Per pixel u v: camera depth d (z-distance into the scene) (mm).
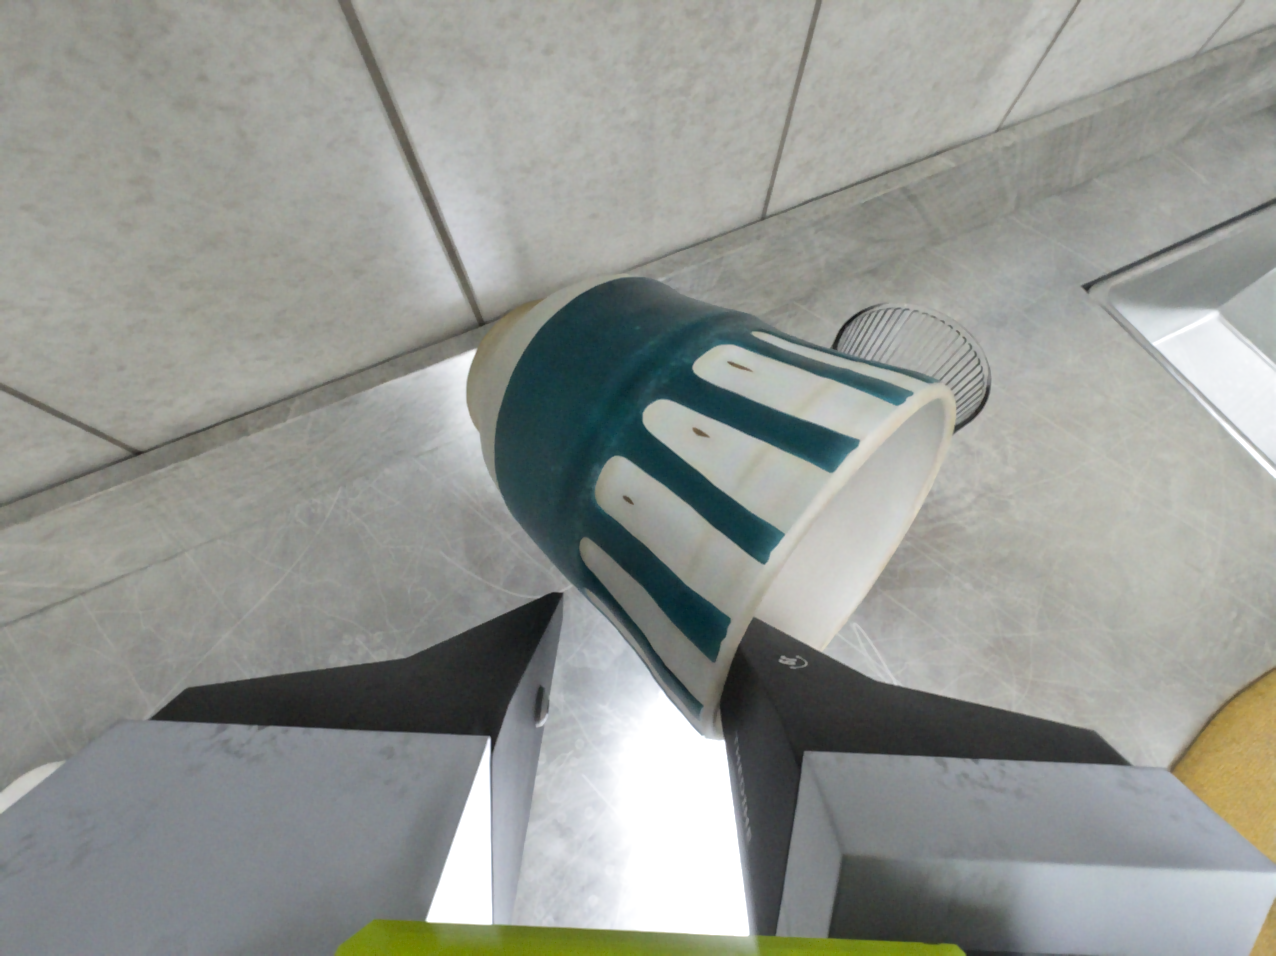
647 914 292
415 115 223
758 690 76
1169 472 391
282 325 279
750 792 77
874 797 52
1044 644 345
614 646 346
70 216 200
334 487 386
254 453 320
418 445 387
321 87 200
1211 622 350
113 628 352
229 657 345
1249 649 343
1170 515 378
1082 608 354
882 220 407
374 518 381
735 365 97
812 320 445
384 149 228
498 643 85
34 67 164
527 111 241
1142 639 346
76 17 160
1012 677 337
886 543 138
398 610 356
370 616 354
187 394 289
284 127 206
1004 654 343
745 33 256
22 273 208
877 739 62
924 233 452
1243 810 305
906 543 371
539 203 285
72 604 358
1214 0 393
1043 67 372
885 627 350
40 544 305
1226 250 521
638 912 292
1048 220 487
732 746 90
